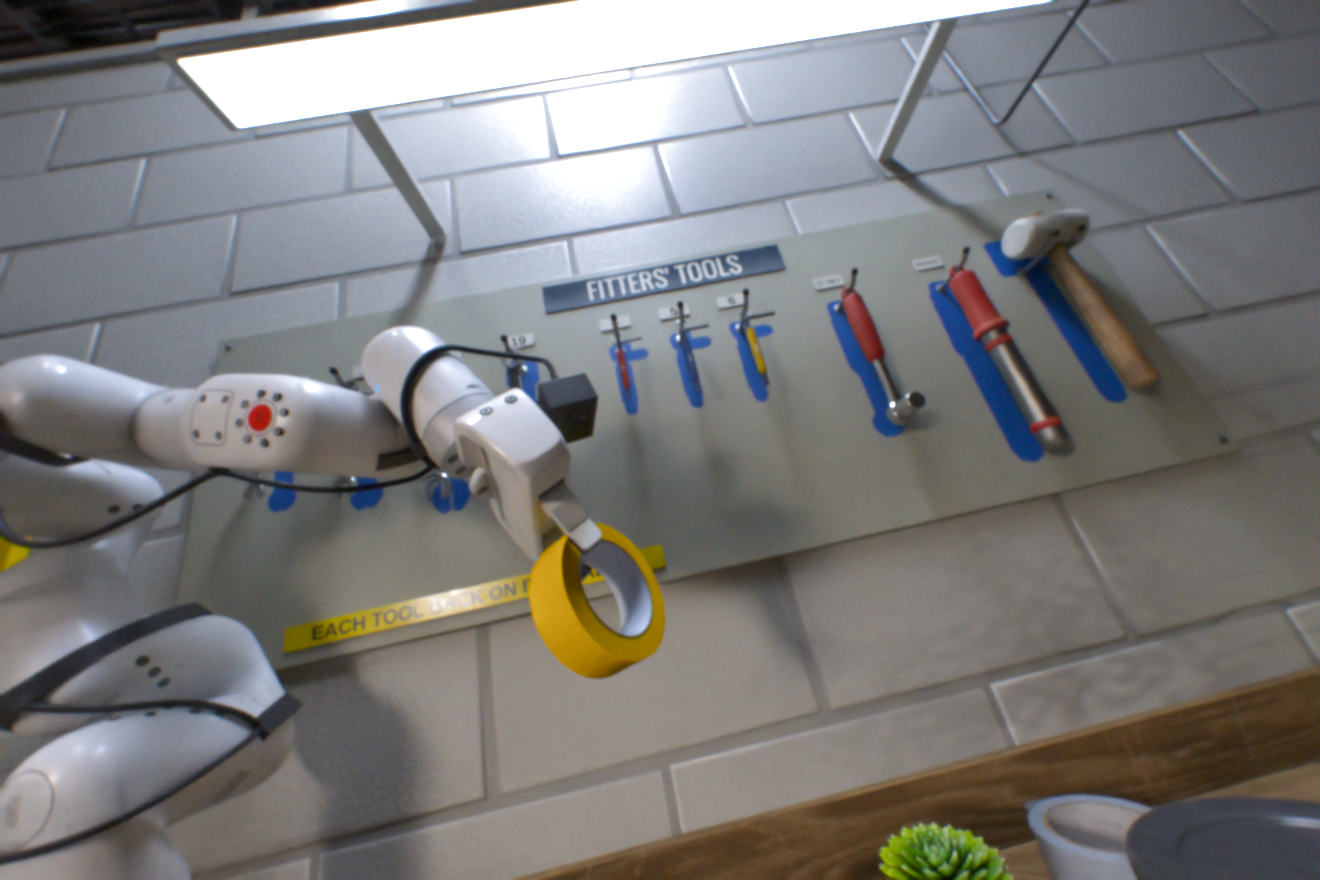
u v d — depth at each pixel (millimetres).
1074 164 803
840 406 628
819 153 825
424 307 701
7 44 1212
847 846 447
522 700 516
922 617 540
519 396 281
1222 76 884
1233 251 727
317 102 537
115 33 4532
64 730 346
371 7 488
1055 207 753
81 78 940
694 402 634
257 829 475
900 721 502
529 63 547
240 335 702
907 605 545
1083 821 415
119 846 302
